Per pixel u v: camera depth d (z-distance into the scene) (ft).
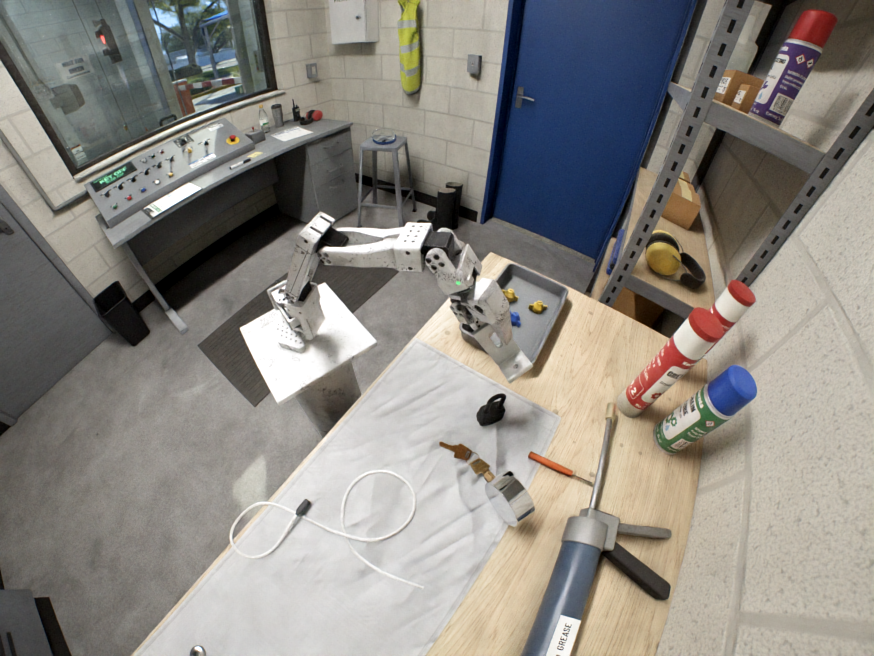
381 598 1.075
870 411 0.563
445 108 6.478
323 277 6.647
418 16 5.129
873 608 0.333
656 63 3.907
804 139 1.276
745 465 1.070
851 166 0.864
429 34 5.341
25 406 3.908
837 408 0.694
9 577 2.227
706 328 1.084
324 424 2.280
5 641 1.427
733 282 1.316
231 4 6.532
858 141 0.813
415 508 1.348
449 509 1.349
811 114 1.220
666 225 2.874
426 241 1.103
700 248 2.652
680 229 2.860
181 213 5.522
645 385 1.455
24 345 3.690
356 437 1.564
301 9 5.404
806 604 0.480
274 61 5.944
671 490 1.351
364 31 5.486
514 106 6.064
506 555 1.210
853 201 0.833
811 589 0.491
